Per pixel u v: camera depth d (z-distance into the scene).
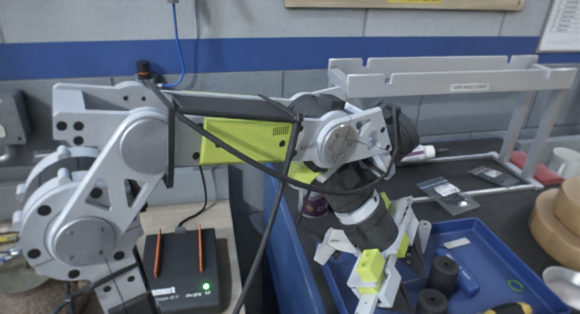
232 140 0.300
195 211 0.930
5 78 0.771
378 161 0.428
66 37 0.763
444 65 0.806
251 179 1.021
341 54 0.915
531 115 1.142
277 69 0.896
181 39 0.816
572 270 0.616
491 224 0.745
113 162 0.255
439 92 0.711
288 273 0.759
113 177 0.259
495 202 0.813
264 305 1.188
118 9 0.762
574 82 1.120
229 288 0.724
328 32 0.883
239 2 0.809
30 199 0.257
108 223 0.270
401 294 0.448
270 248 0.978
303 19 0.856
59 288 0.589
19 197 0.279
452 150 1.022
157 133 0.260
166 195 0.934
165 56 0.825
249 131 0.305
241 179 1.014
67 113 0.233
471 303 0.569
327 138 0.348
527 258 0.663
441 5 0.901
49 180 0.263
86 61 0.793
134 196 0.302
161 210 0.928
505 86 0.739
